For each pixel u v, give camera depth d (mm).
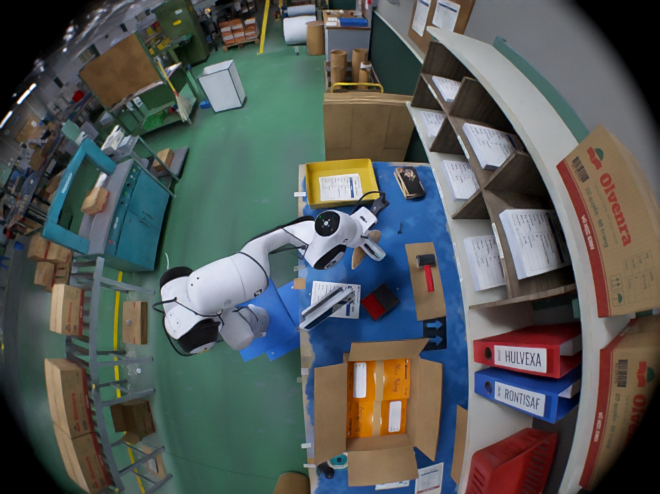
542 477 211
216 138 2302
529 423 362
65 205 2251
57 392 534
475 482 289
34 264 1910
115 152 1239
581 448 88
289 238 616
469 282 508
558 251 329
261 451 1323
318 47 2776
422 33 830
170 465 1192
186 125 2452
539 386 232
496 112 432
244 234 1891
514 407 270
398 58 1306
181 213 1990
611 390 90
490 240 514
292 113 2372
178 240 1898
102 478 475
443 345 841
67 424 470
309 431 749
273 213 1945
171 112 2354
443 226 1009
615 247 124
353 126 1237
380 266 957
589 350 139
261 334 1048
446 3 506
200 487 1136
